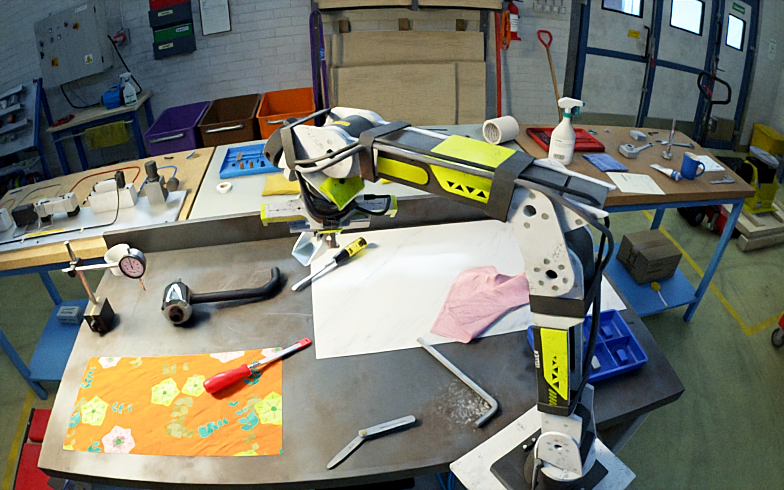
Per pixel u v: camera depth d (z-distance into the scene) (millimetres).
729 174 1525
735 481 1166
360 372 790
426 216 1154
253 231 1108
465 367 790
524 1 2967
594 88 3504
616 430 842
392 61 3080
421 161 375
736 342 1792
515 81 3408
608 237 326
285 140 468
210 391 728
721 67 3382
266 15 2837
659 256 1909
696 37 3168
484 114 3304
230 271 1029
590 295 377
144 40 2752
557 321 394
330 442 673
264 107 3045
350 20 2958
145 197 1367
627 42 3220
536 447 532
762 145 3725
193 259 1070
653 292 1928
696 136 3900
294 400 741
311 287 979
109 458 613
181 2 2622
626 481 535
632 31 3149
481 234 1121
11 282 2380
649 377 724
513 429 646
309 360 814
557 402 443
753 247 2441
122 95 2683
